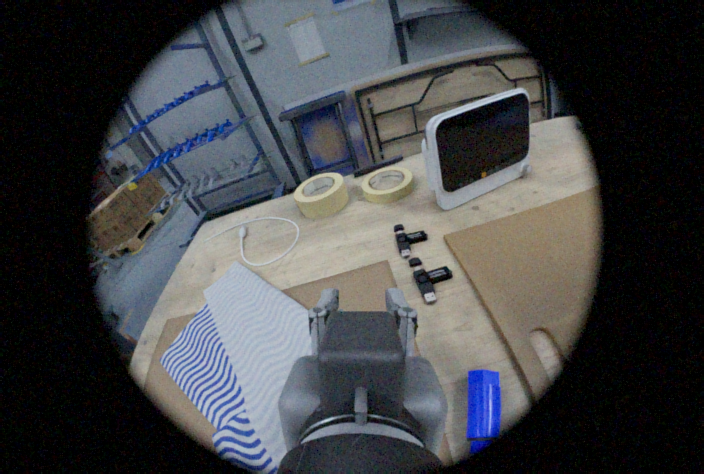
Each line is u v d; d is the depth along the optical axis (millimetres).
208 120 1824
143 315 1585
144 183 2893
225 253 508
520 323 221
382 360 54
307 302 340
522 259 274
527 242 289
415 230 384
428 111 1765
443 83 1707
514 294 246
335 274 364
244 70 1615
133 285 1971
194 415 248
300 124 1868
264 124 1900
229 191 2281
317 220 495
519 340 209
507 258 282
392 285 318
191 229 2062
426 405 61
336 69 1677
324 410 57
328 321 72
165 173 2078
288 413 63
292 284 376
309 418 61
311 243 442
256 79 1669
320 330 120
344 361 54
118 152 4986
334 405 56
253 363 286
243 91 1714
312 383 70
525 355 197
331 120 1861
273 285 388
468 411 174
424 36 1550
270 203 626
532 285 245
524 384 184
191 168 2082
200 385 280
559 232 281
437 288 294
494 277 270
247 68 1608
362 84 1707
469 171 362
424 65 1637
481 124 328
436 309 273
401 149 1989
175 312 409
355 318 72
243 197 2222
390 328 66
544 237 285
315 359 83
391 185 510
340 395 55
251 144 2000
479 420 159
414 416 60
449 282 295
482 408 164
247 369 281
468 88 1724
